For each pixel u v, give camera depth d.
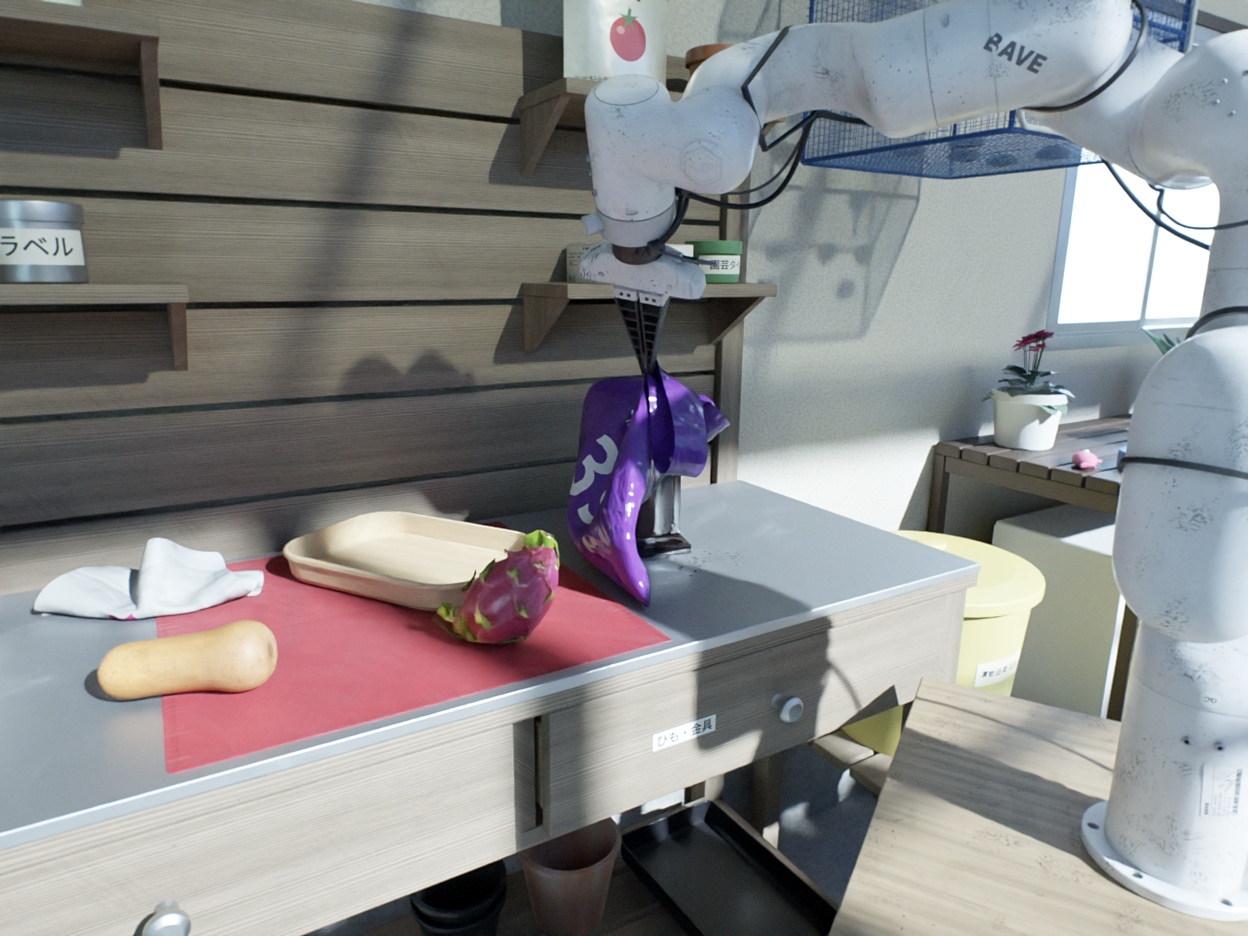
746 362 1.398
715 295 1.117
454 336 1.081
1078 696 1.610
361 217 0.990
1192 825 0.584
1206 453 0.483
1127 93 0.609
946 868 0.627
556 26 1.106
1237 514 0.477
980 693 0.889
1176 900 0.585
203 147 0.891
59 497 0.888
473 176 1.051
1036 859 0.638
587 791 0.744
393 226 1.012
